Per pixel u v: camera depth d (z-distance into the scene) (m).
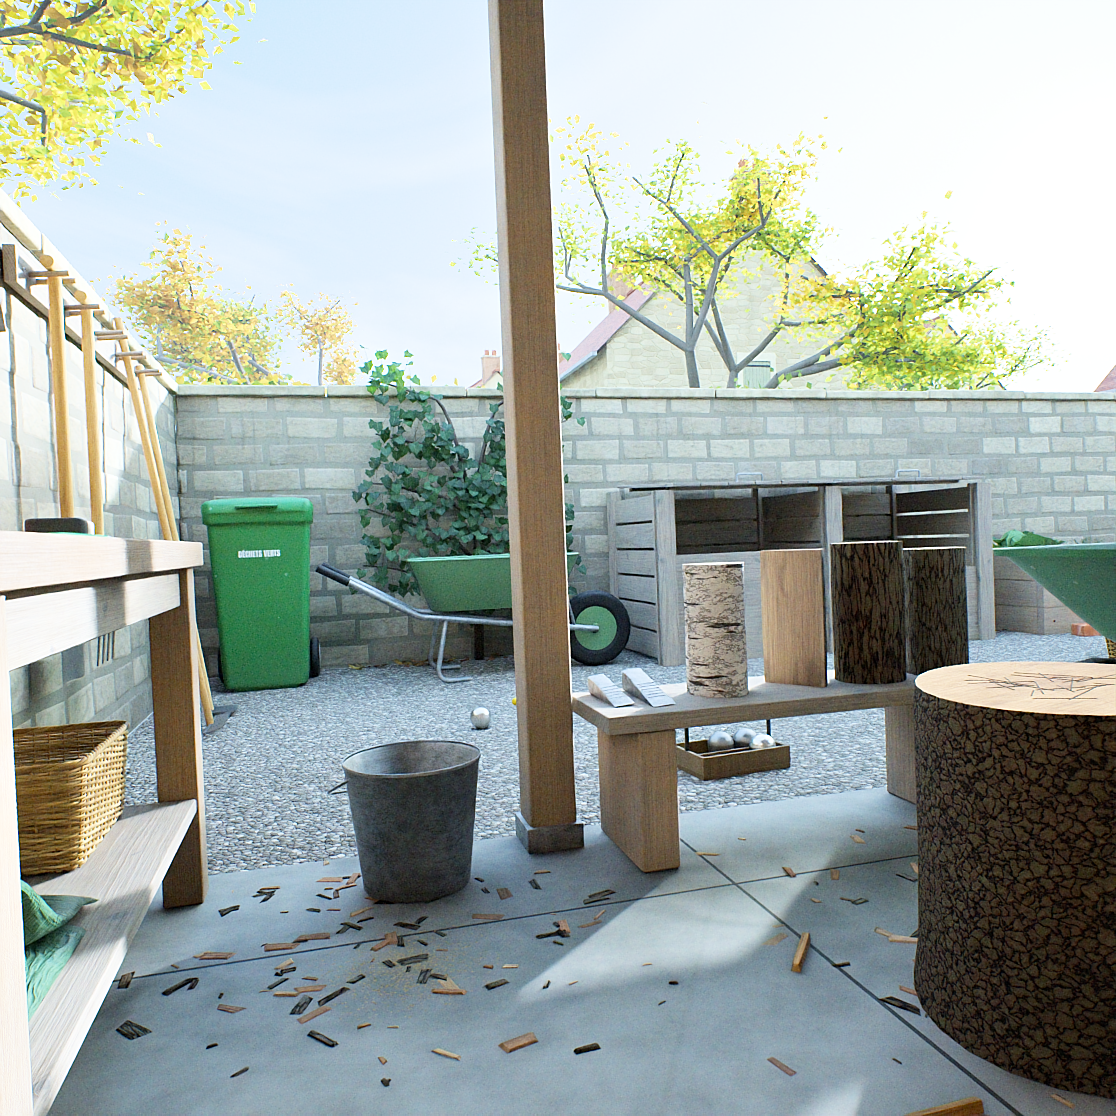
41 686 2.170
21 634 0.737
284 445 4.491
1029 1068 0.974
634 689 1.771
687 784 2.184
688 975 1.236
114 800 1.398
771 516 5.007
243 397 4.438
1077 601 1.952
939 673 1.246
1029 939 0.977
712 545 5.134
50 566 0.727
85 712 2.542
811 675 1.812
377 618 4.625
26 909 0.885
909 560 1.905
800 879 1.560
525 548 1.743
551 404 1.754
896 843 1.718
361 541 4.415
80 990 0.875
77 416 2.611
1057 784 0.954
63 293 2.391
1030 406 5.730
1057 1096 0.939
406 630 4.665
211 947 1.384
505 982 1.233
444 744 1.733
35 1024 0.814
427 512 4.567
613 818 1.770
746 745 2.369
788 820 1.881
